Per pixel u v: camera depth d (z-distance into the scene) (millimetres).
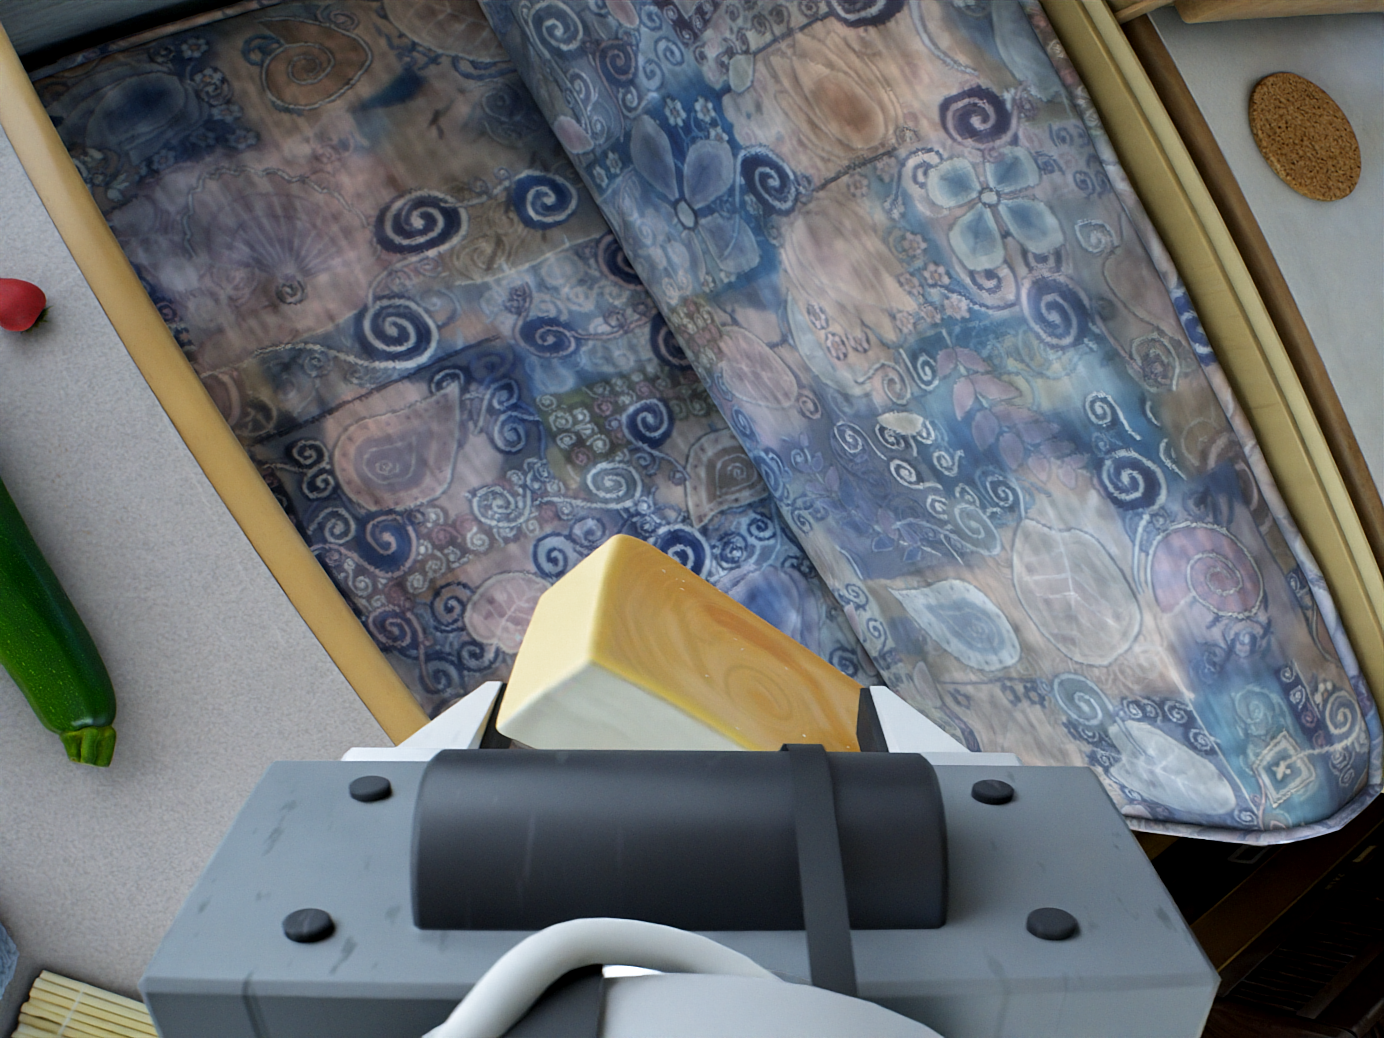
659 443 844
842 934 136
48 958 441
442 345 746
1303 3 590
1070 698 822
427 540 761
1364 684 770
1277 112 646
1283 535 725
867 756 164
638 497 843
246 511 474
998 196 591
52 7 514
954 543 795
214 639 472
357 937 139
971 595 826
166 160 617
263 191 659
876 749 236
